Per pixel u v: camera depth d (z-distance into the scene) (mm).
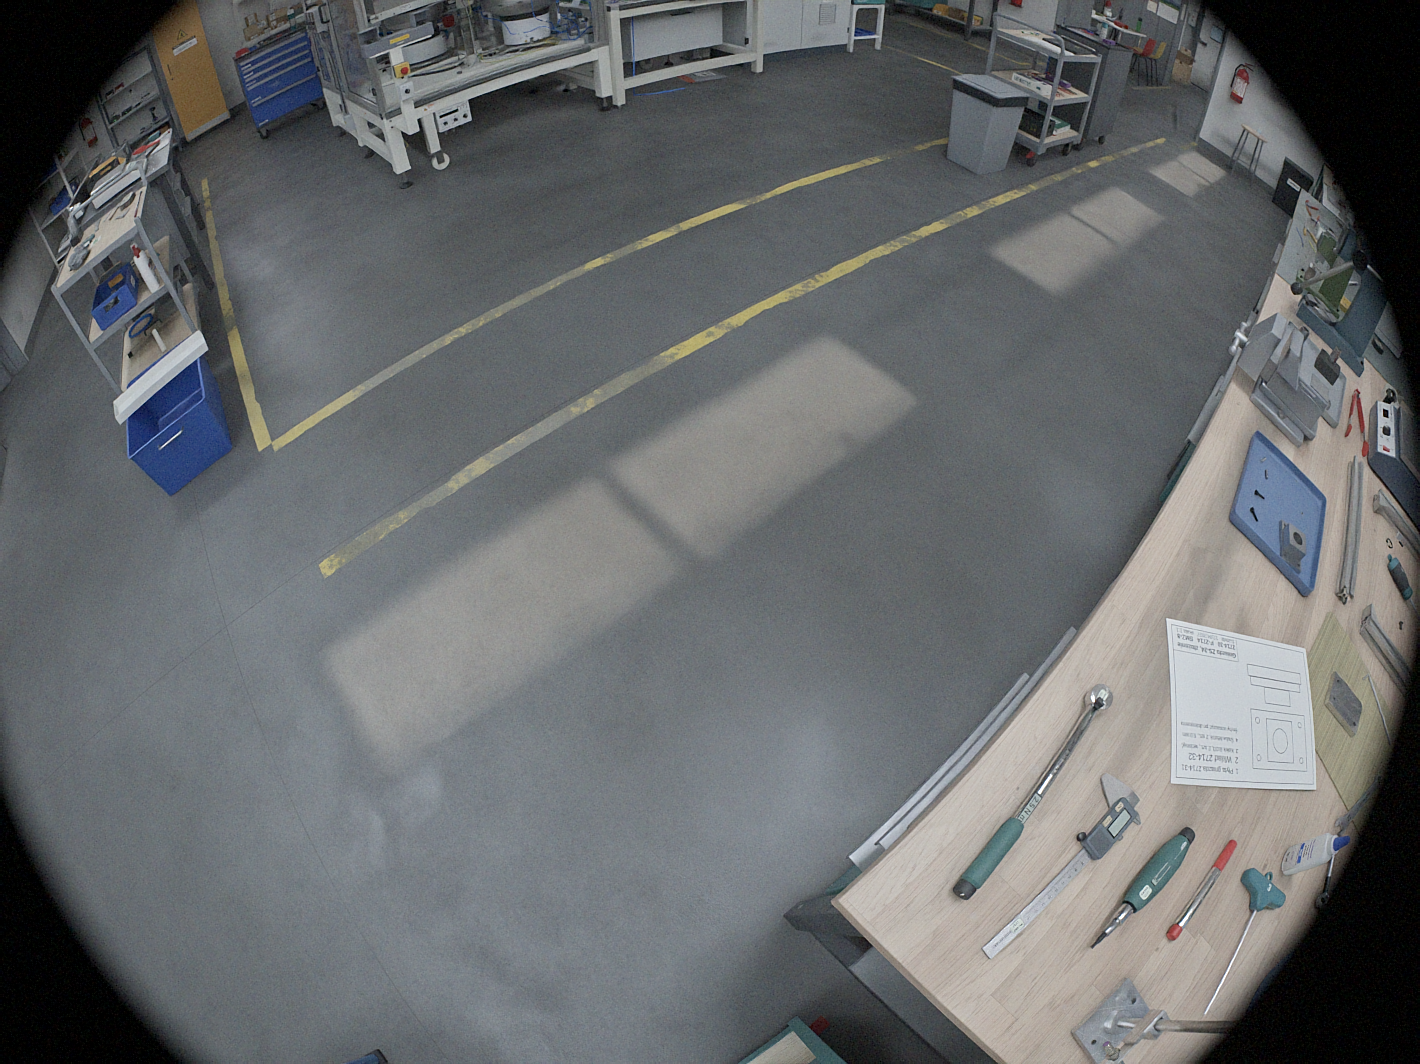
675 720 1502
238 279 2739
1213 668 603
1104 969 438
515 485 1887
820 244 2562
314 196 3209
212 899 1176
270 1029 996
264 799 1354
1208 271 2721
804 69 4089
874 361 2150
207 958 1075
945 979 461
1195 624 638
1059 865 509
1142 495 1829
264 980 1074
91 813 1243
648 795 1403
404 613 1662
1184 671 607
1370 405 899
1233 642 618
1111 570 1680
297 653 1591
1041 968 452
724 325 2256
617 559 1744
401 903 1240
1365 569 660
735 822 1365
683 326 2258
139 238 2220
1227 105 3720
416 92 2790
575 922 1238
